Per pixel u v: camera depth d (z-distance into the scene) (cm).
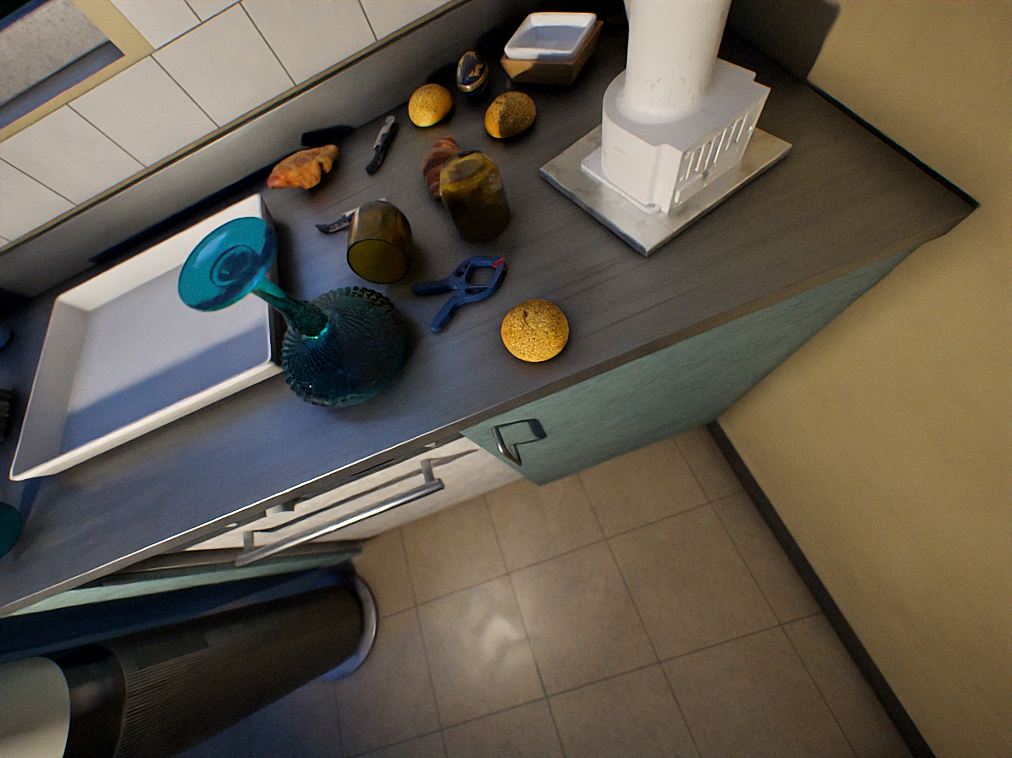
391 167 58.5
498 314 43.1
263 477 43.4
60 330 61.0
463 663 109.2
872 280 43.5
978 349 38.8
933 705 68.0
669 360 45.8
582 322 39.9
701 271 38.5
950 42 31.7
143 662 63.7
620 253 41.8
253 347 51.2
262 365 44.5
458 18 56.3
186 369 53.1
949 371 42.3
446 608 115.9
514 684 104.1
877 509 61.4
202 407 49.5
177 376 53.1
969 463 44.4
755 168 39.8
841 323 53.4
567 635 105.1
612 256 42.0
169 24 48.8
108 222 65.6
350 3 52.4
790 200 38.8
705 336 42.3
